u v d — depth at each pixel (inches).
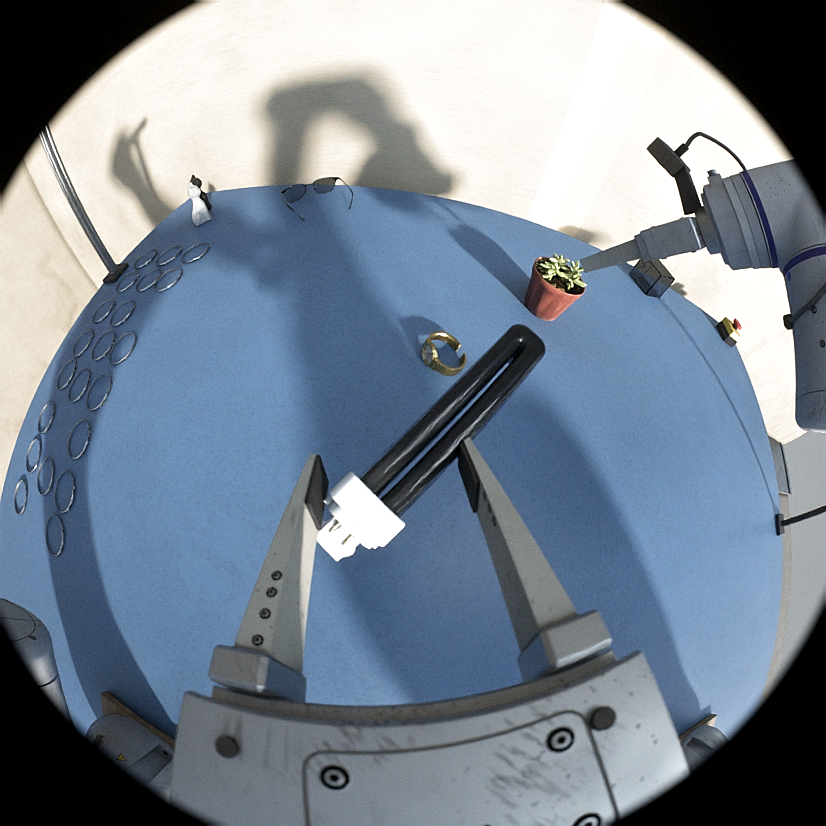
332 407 13.19
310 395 13.34
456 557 10.89
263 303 15.62
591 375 15.70
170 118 15.78
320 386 13.59
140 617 7.50
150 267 17.04
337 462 12.14
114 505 9.53
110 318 14.45
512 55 11.29
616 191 20.37
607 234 25.43
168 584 8.65
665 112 9.88
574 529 11.68
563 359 15.93
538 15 6.53
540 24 7.38
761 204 2.86
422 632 9.42
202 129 18.74
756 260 4.36
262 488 11.27
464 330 15.94
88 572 7.53
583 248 23.02
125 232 32.11
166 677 6.42
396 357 14.69
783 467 50.59
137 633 7.05
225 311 15.18
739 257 4.96
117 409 11.69
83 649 5.20
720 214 4.64
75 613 6.07
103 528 8.85
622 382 15.85
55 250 27.79
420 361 14.72
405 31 10.58
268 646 2.23
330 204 21.45
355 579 10.16
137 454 10.90
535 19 7.03
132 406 11.92
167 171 23.19
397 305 16.28
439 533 11.27
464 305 16.84
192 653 7.44
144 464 10.77
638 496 12.59
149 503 10.04
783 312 23.48
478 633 9.50
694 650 8.09
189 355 13.65
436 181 25.93
